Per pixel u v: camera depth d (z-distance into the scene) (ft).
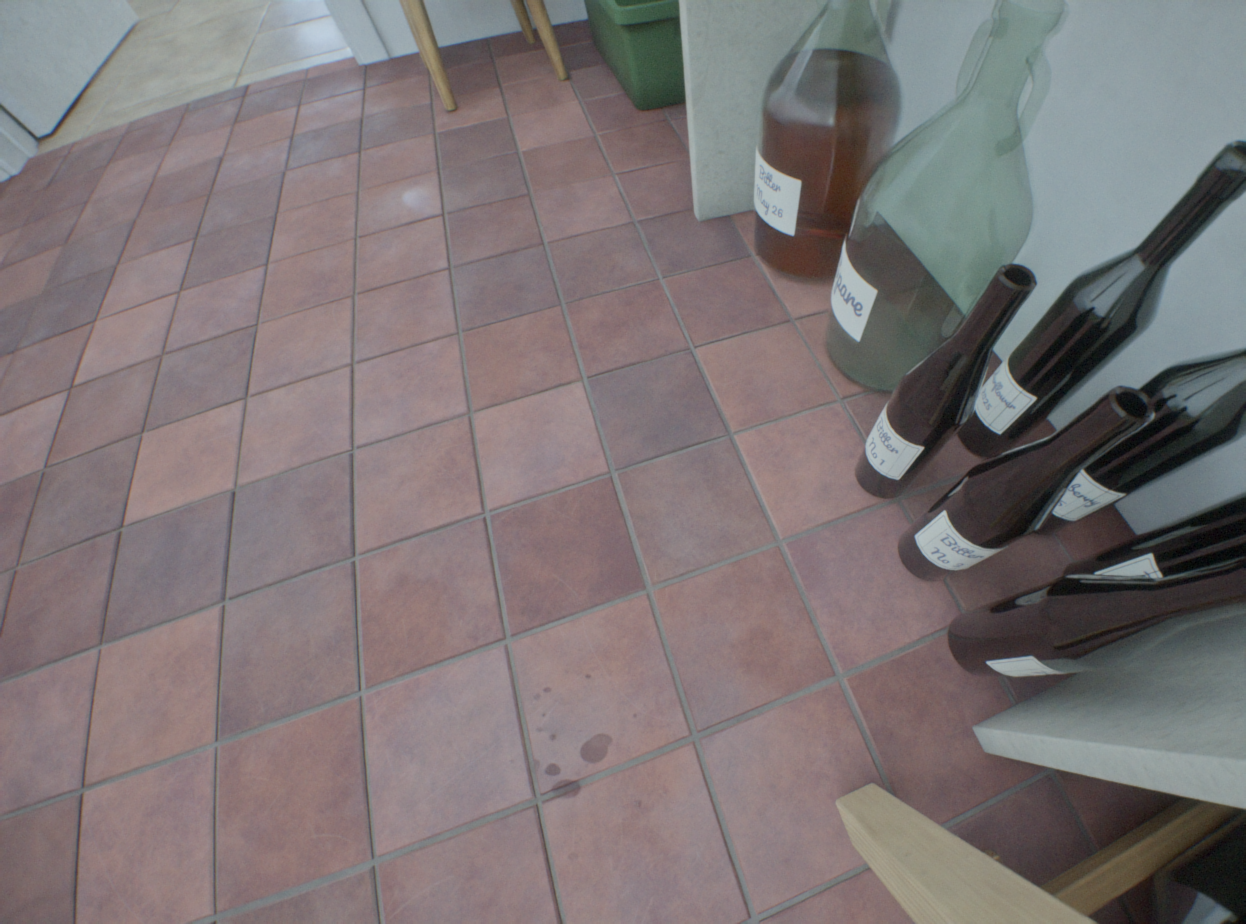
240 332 1.839
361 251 2.052
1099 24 1.059
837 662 1.309
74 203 2.329
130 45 3.418
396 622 1.338
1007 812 1.149
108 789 1.123
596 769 1.185
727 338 1.832
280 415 1.654
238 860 1.072
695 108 1.685
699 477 1.552
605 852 1.107
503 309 1.881
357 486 1.529
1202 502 1.246
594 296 1.931
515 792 1.160
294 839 1.098
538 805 1.158
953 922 0.526
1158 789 0.686
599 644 1.319
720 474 1.557
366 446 1.610
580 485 1.543
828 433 1.633
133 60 3.249
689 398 1.690
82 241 2.159
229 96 2.813
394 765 1.179
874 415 1.666
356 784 1.157
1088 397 1.485
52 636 1.292
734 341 1.812
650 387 1.711
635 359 1.768
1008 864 1.100
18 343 1.854
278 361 1.766
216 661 1.279
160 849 1.072
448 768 1.180
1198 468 1.228
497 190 2.244
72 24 2.952
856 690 1.275
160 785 1.135
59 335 1.858
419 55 2.970
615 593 1.383
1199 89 0.931
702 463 1.575
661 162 2.349
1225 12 0.833
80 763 1.146
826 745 1.216
